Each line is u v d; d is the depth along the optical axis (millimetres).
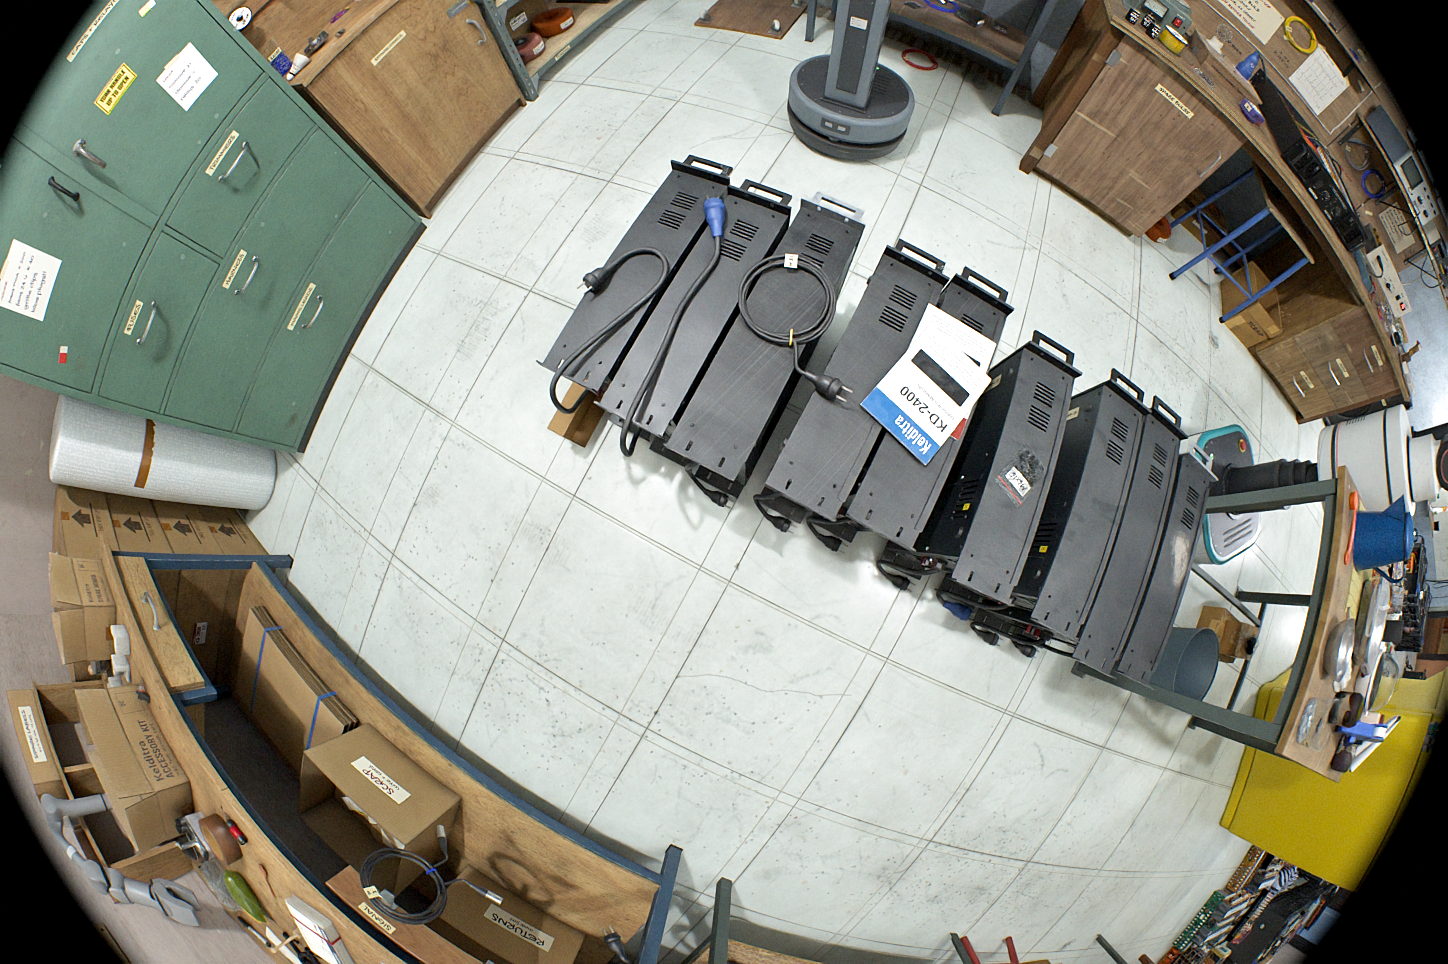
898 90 1187
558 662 1218
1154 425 726
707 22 1548
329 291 1198
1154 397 731
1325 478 468
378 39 776
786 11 1541
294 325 1118
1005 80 1424
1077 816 997
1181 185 869
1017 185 1342
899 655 1157
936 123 1403
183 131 403
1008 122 1393
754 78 1484
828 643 1178
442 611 1261
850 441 771
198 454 977
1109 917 845
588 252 1397
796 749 1138
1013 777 1059
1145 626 668
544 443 1312
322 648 1058
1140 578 686
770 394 792
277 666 986
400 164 1192
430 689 1227
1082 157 1100
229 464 1128
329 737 943
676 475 1271
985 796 1059
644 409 804
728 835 1106
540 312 1376
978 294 784
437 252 1456
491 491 1303
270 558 1215
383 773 867
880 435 812
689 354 813
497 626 1244
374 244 1282
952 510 848
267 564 1195
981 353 767
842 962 977
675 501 1261
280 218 873
